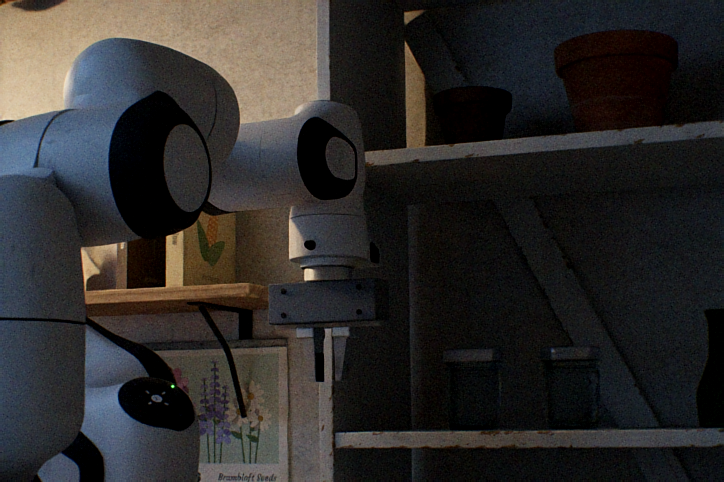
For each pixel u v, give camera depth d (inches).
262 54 78.52
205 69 44.70
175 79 42.32
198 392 76.94
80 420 36.28
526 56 72.29
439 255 72.75
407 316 71.67
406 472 69.93
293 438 74.66
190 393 77.13
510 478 69.69
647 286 68.24
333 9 63.59
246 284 68.17
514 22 72.80
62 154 38.11
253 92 78.43
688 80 68.77
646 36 60.76
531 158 59.80
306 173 52.37
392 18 72.32
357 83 66.23
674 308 67.58
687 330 67.19
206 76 44.26
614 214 69.37
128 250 72.03
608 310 68.85
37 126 39.16
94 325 50.74
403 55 73.81
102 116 38.60
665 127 56.40
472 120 64.32
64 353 35.53
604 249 69.33
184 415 44.89
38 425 34.74
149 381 45.73
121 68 41.12
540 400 69.61
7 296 34.76
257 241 77.08
